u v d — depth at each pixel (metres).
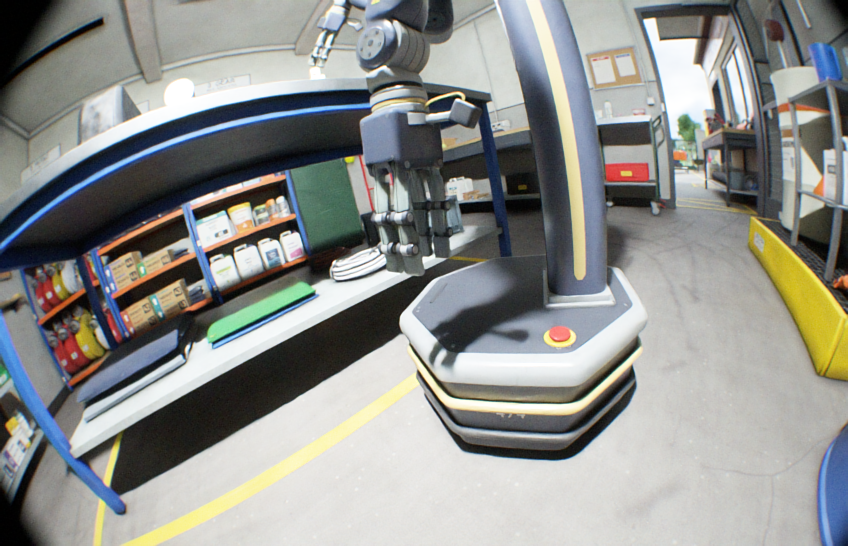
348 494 0.423
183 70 1.411
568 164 0.358
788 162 0.459
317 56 0.560
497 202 1.154
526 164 3.074
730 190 1.725
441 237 0.333
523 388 0.368
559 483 0.374
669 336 0.622
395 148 0.236
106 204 0.404
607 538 0.248
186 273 2.006
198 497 0.360
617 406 0.487
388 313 1.188
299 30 1.938
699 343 0.547
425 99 0.250
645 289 0.893
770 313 0.485
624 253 1.269
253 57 1.934
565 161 0.357
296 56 2.285
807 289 0.321
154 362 0.471
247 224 2.061
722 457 0.260
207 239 1.801
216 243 1.860
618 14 1.423
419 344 0.460
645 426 0.413
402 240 0.277
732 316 0.572
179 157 0.502
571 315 0.420
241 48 1.761
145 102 1.032
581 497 0.334
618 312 0.391
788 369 0.295
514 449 0.471
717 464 0.255
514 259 0.731
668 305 0.755
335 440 0.564
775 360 0.346
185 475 0.413
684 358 0.527
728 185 1.722
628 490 0.310
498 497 0.381
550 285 0.468
